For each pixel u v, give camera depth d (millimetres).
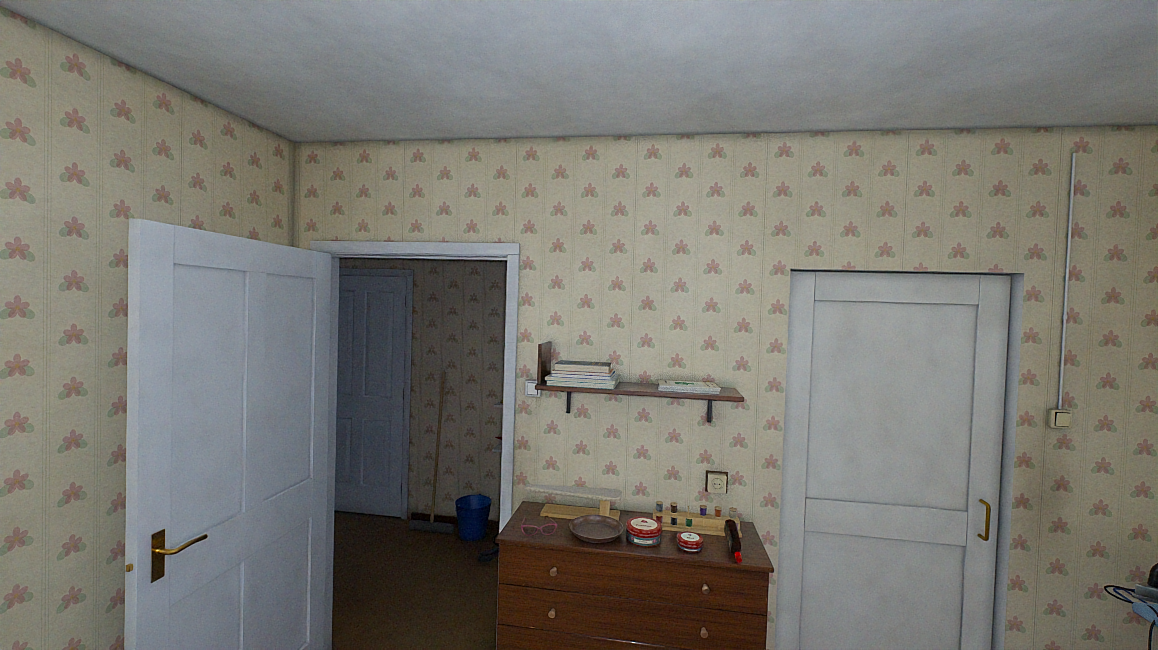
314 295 2224
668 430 2104
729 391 1954
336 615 2842
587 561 1784
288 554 2125
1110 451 1857
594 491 2042
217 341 1729
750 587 1699
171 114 1754
